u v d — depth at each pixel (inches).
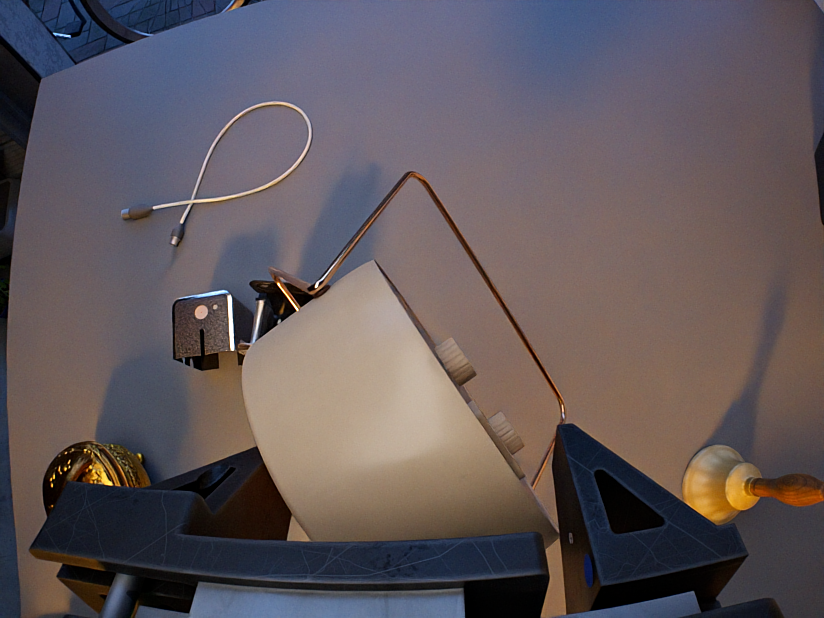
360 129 21.64
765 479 13.51
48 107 23.29
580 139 21.26
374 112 21.91
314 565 2.55
